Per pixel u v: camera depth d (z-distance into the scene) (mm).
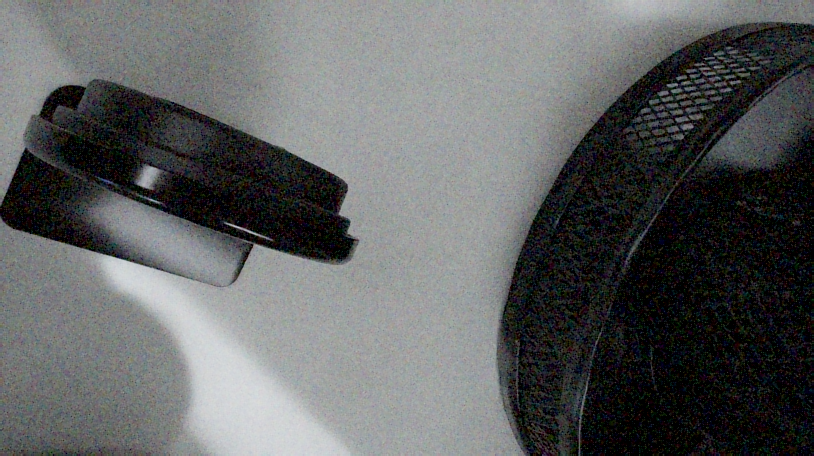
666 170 178
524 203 209
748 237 192
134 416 172
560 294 215
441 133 185
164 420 176
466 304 212
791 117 240
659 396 246
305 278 181
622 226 181
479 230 204
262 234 91
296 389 193
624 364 245
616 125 202
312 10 156
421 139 183
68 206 145
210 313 171
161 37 143
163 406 174
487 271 212
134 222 153
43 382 157
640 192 182
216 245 164
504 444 246
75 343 158
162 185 85
